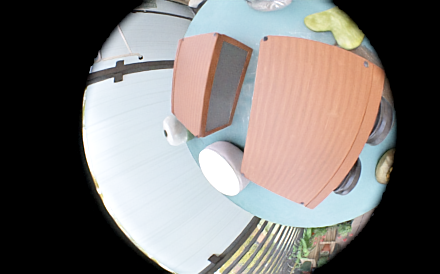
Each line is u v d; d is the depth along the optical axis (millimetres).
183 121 143
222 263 203
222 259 216
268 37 50
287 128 65
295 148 65
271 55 54
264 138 77
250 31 106
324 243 473
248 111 153
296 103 57
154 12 348
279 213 178
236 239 324
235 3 92
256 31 102
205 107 112
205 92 101
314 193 62
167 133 216
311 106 52
